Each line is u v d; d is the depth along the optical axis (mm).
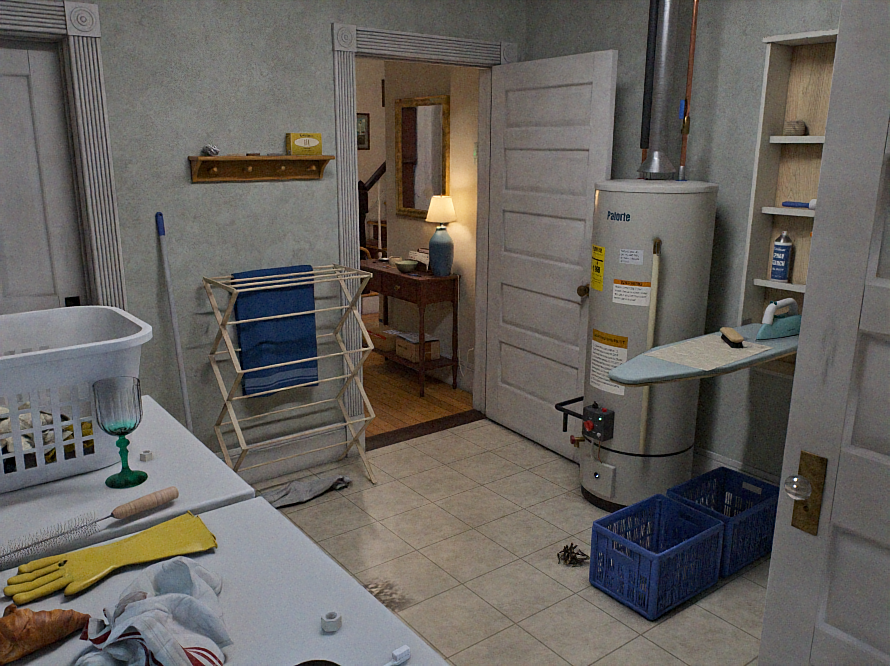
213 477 1451
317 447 3814
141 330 1484
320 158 3377
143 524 1286
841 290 1451
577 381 3774
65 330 1679
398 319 5587
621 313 3123
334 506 3407
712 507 3243
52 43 2868
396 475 3729
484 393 4537
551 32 3960
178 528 1228
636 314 3090
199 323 3325
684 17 3321
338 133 3527
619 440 3248
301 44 3351
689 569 2664
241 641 973
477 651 2436
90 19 2805
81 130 2868
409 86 5046
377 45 3560
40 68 2861
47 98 2895
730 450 3458
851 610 1532
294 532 1246
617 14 3606
